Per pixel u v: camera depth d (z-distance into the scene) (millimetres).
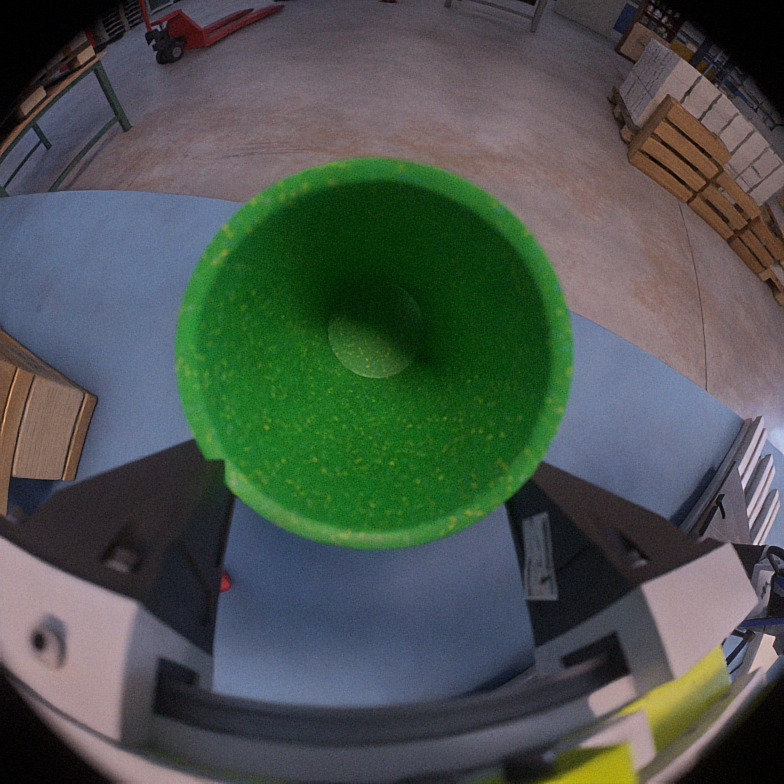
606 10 2019
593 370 324
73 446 237
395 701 235
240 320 78
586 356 327
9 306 270
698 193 1161
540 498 76
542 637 62
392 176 55
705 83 607
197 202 326
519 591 270
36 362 220
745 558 196
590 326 336
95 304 287
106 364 276
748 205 937
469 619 261
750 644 253
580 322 335
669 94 808
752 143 692
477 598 266
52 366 266
